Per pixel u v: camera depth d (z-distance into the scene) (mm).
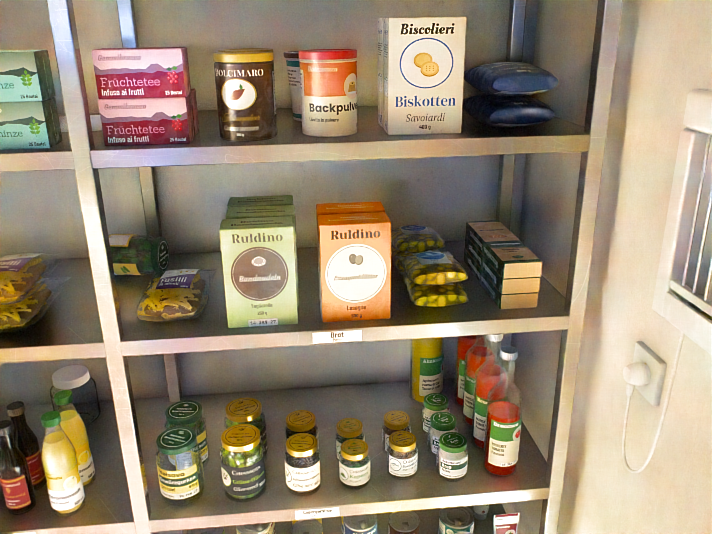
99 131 1215
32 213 1535
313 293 1349
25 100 1029
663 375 1044
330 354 1748
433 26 1070
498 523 1555
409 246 1422
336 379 1777
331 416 1634
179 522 1309
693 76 933
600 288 1251
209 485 1397
